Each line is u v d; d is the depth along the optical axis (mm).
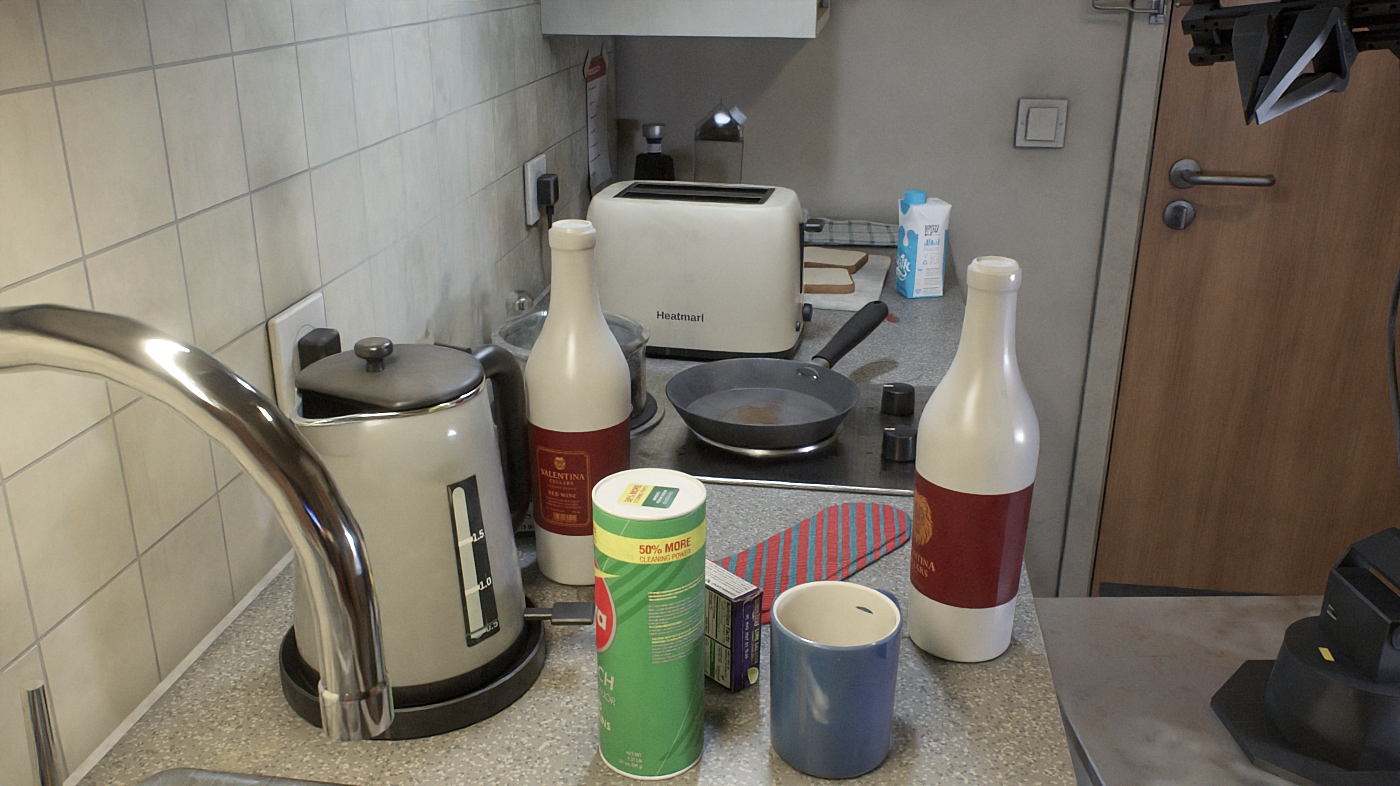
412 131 1198
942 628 835
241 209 877
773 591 925
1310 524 2252
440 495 737
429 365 760
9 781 664
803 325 1537
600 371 881
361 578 413
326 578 406
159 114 769
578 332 878
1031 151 2087
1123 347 2185
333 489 406
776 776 727
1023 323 2196
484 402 767
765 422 1216
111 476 740
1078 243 2131
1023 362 2221
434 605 750
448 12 1280
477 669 777
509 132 1521
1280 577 2297
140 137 751
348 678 420
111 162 723
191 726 771
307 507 399
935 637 841
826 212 2176
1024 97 2057
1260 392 2178
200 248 826
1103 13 1992
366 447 716
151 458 782
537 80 1636
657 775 722
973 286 772
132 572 768
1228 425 2208
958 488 793
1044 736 765
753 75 2110
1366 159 2014
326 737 761
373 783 719
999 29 2025
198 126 815
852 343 1341
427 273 1261
